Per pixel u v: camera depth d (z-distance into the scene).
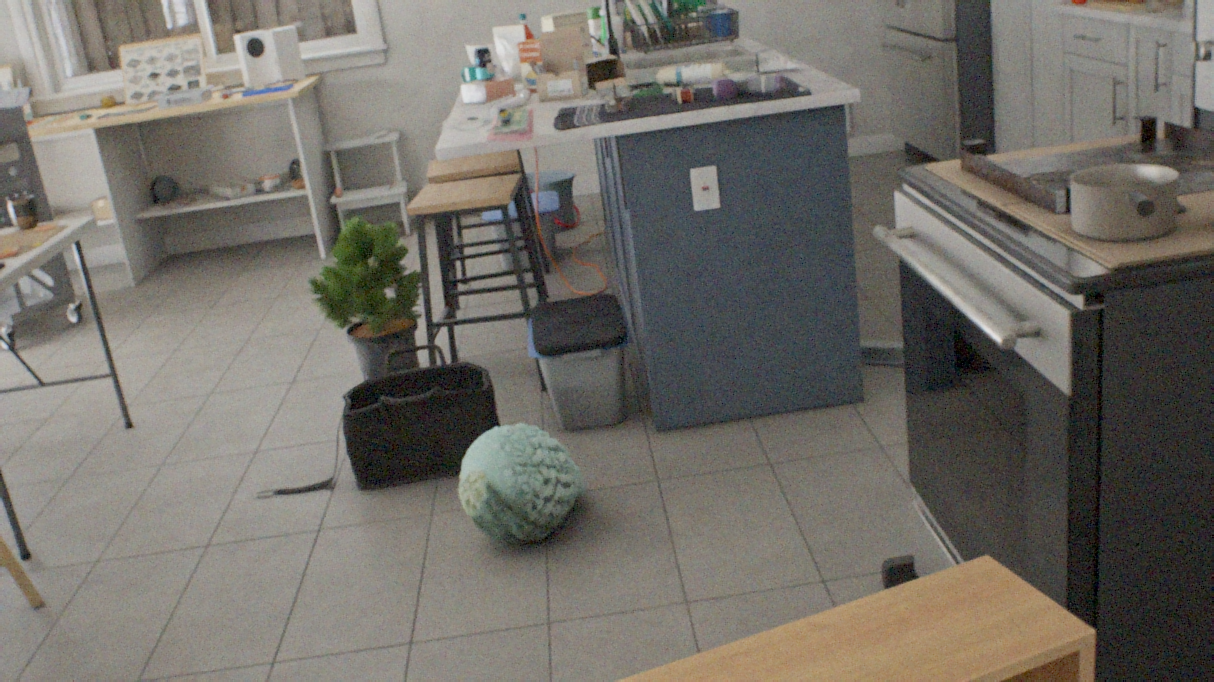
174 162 6.389
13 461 3.859
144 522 3.285
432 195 3.811
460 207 3.675
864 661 1.092
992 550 1.910
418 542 2.973
